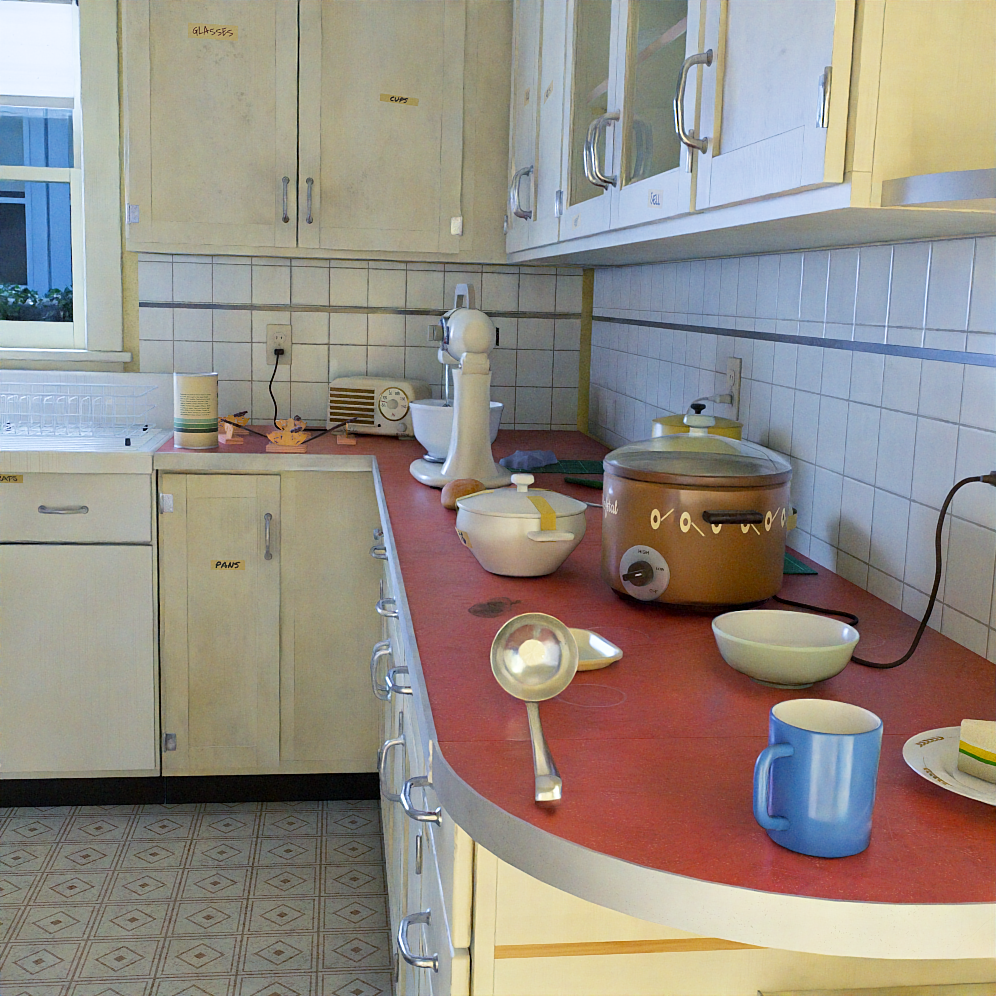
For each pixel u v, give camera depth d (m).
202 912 2.613
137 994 2.304
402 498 2.367
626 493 1.552
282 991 2.328
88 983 2.335
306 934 2.537
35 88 3.358
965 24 1.053
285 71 3.116
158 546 3.011
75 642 2.974
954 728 1.110
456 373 2.464
